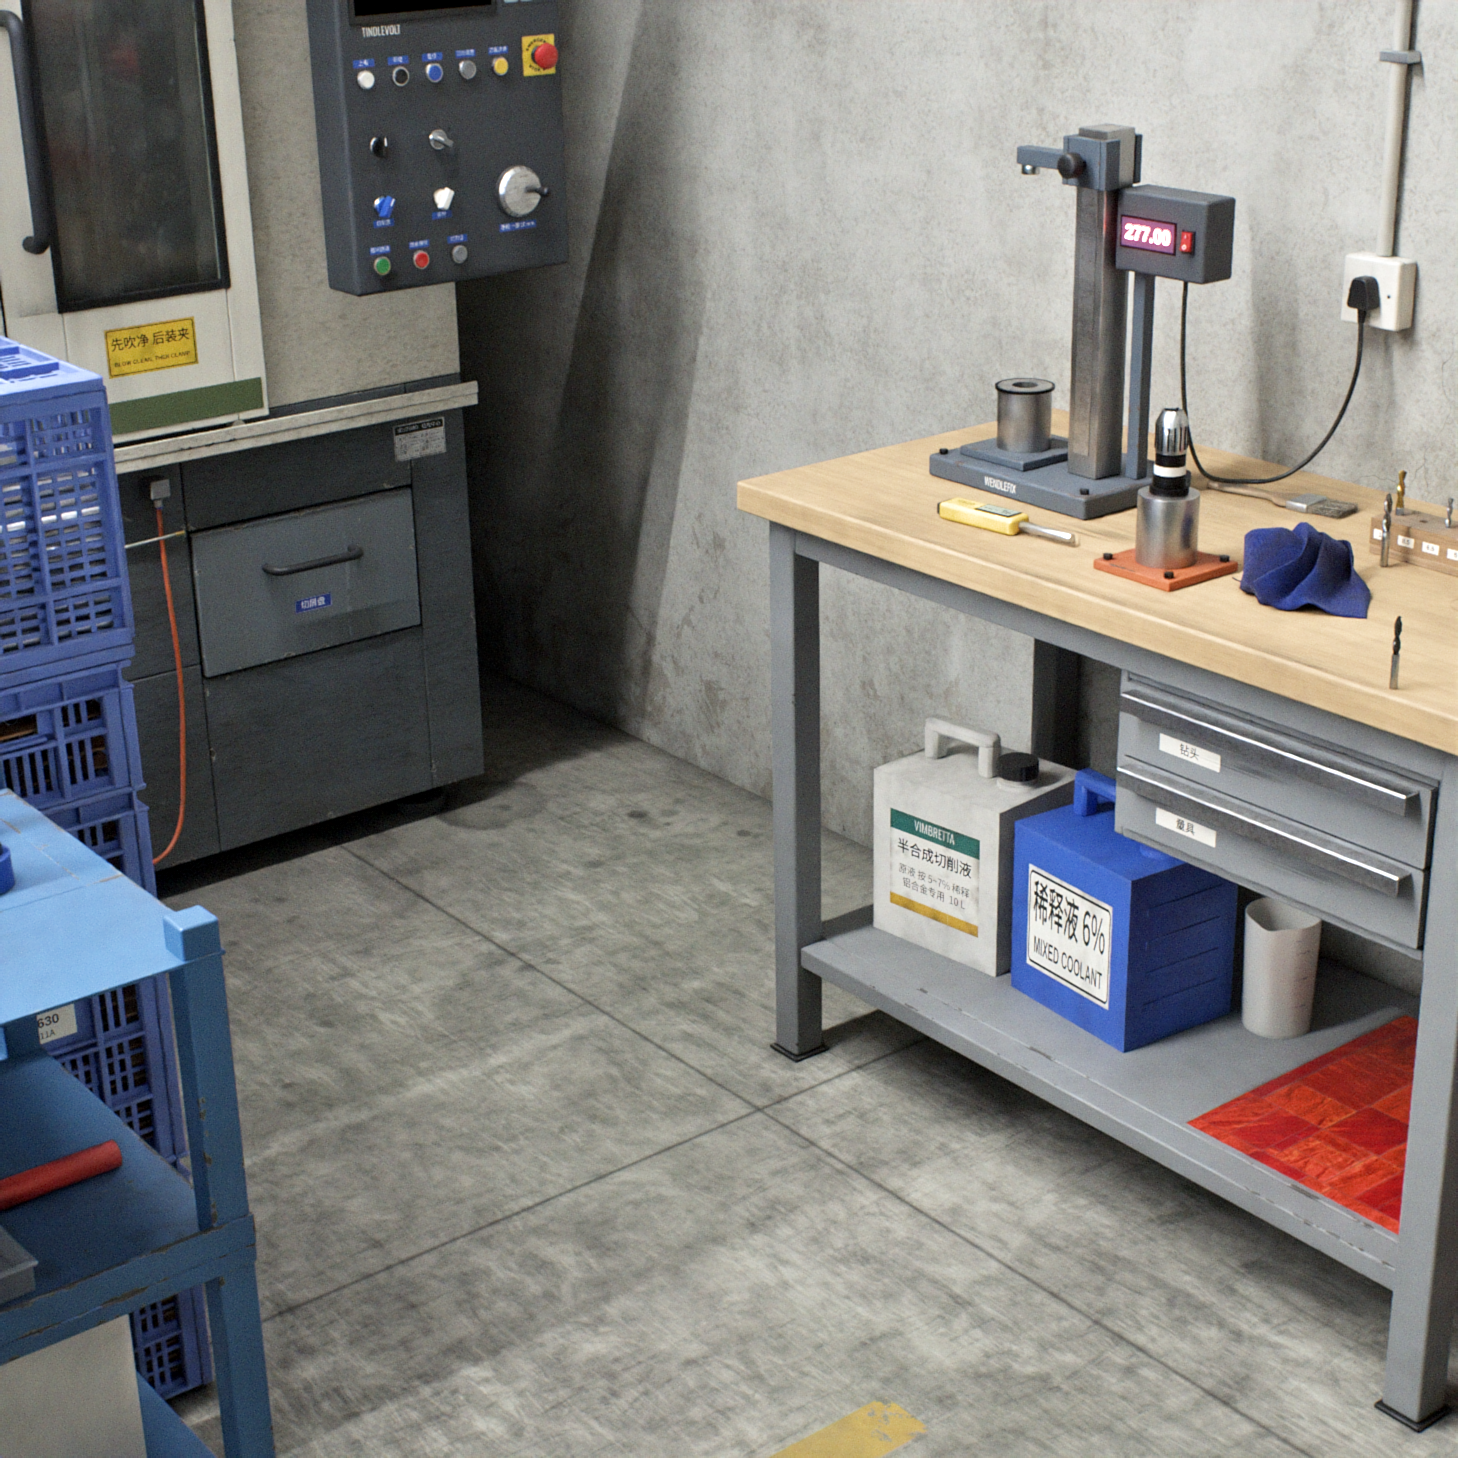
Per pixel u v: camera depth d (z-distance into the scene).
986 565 2.896
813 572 3.275
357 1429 2.757
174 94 4.642
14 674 2.426
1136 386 3.069
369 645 4.168
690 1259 3.058
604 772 4.550
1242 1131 2.975
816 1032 3.532
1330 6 3.034
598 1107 3.411
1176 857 2.832
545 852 4.219
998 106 3.531
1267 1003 3.280
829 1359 2.861
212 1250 2.125
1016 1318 2.929
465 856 4.210
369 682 4.189
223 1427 2.228
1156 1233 3.092
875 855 3.477
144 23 4.567
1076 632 2.851
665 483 4.429
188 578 3.916
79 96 4.764
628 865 4.162
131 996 2.641
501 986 3.756
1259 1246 3.061
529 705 4.884
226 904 4.049
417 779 4.310
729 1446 2.716
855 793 4.202
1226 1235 3.085
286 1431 2.756
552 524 4.768
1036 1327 2.911
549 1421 2.764
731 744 4.464
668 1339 2.904
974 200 3.618
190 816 4.041
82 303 3.630
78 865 2.212
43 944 2.063
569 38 4.330
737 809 4.376
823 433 4.033
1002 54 3.500
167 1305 2.774
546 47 3.788
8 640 2.425
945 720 3.430
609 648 4.713
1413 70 2.961
